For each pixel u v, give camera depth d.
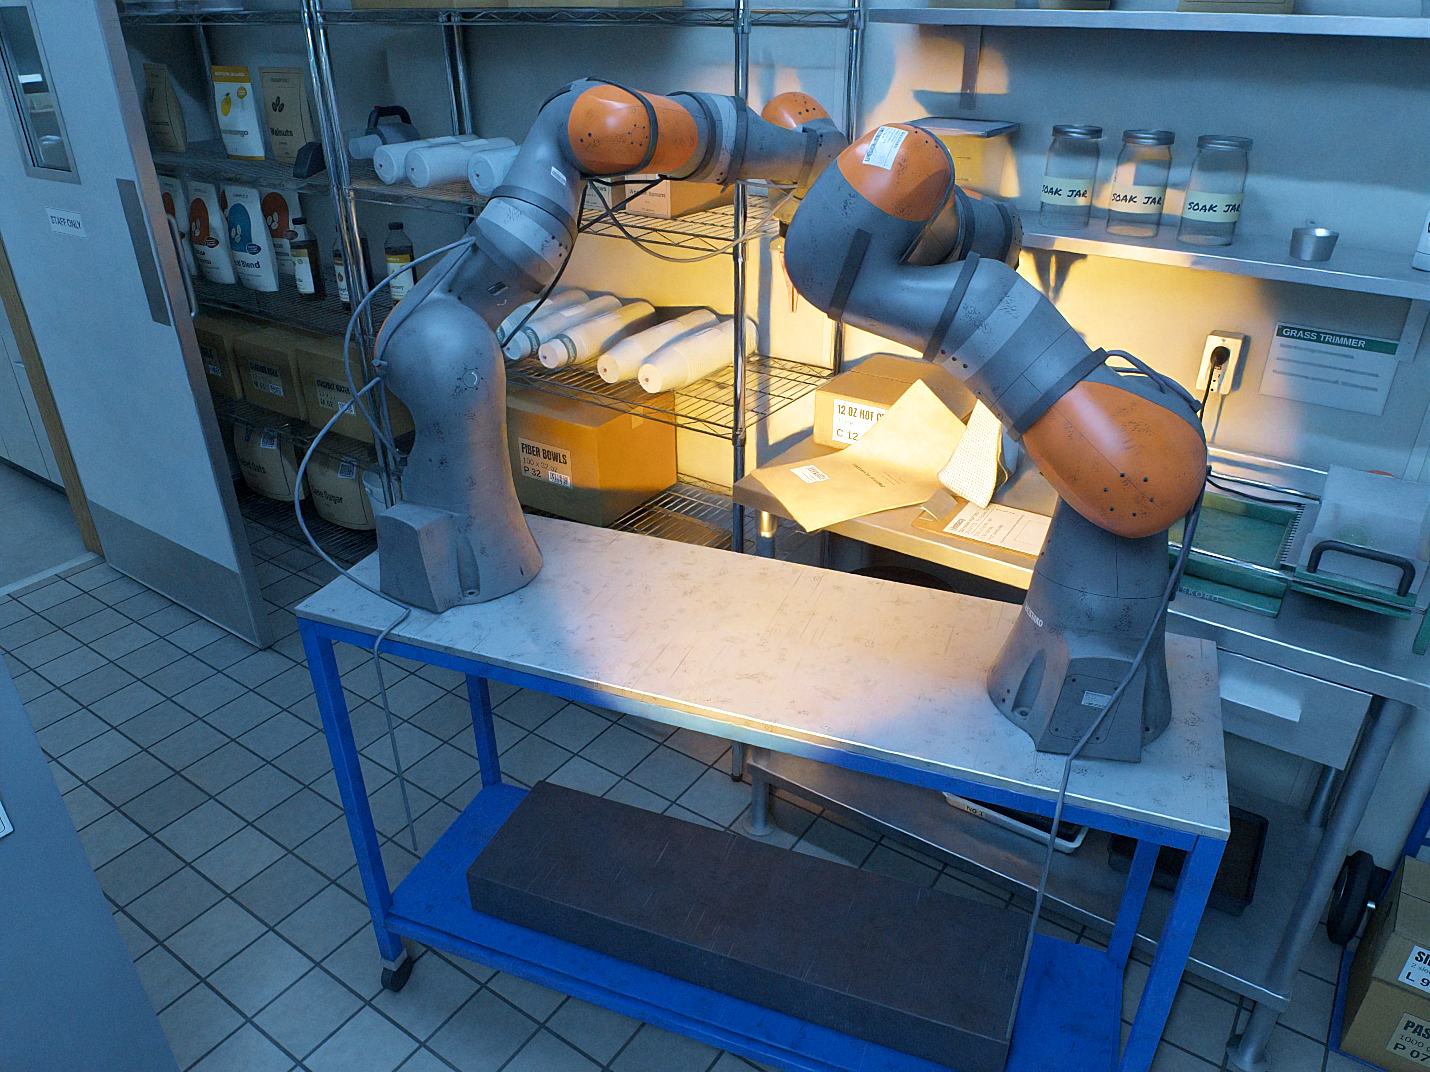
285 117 2.749
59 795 1.312
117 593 3.311
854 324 1.186
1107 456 1.079
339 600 1.575
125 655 2.995
